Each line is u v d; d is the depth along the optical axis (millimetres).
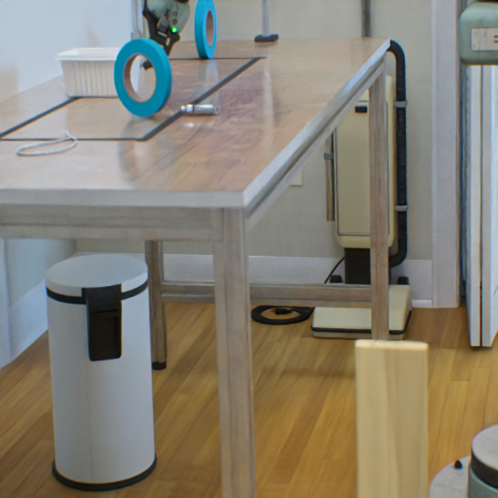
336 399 3692
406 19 4263
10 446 3490
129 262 3255
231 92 2878
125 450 3213
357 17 4300
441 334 4157
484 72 3826
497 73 3941
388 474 1659
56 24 3228
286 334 4226
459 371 3849
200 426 3557
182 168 2160
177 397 3761
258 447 3410
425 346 1622
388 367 1631
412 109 4316
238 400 2069
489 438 2996
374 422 1650
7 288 4066
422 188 4360
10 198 2082
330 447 3389
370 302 3775
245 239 2045
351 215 4234
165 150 2308
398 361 1627
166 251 4623
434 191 4330
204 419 3601
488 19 2571
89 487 3211
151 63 2603
